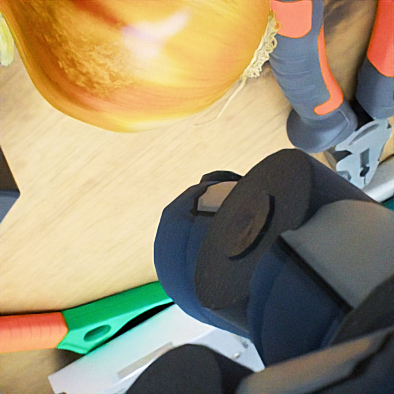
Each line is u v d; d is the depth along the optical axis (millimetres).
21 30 216
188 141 361
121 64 200
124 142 342
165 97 208
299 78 314
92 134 329
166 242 106
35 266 382
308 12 280
